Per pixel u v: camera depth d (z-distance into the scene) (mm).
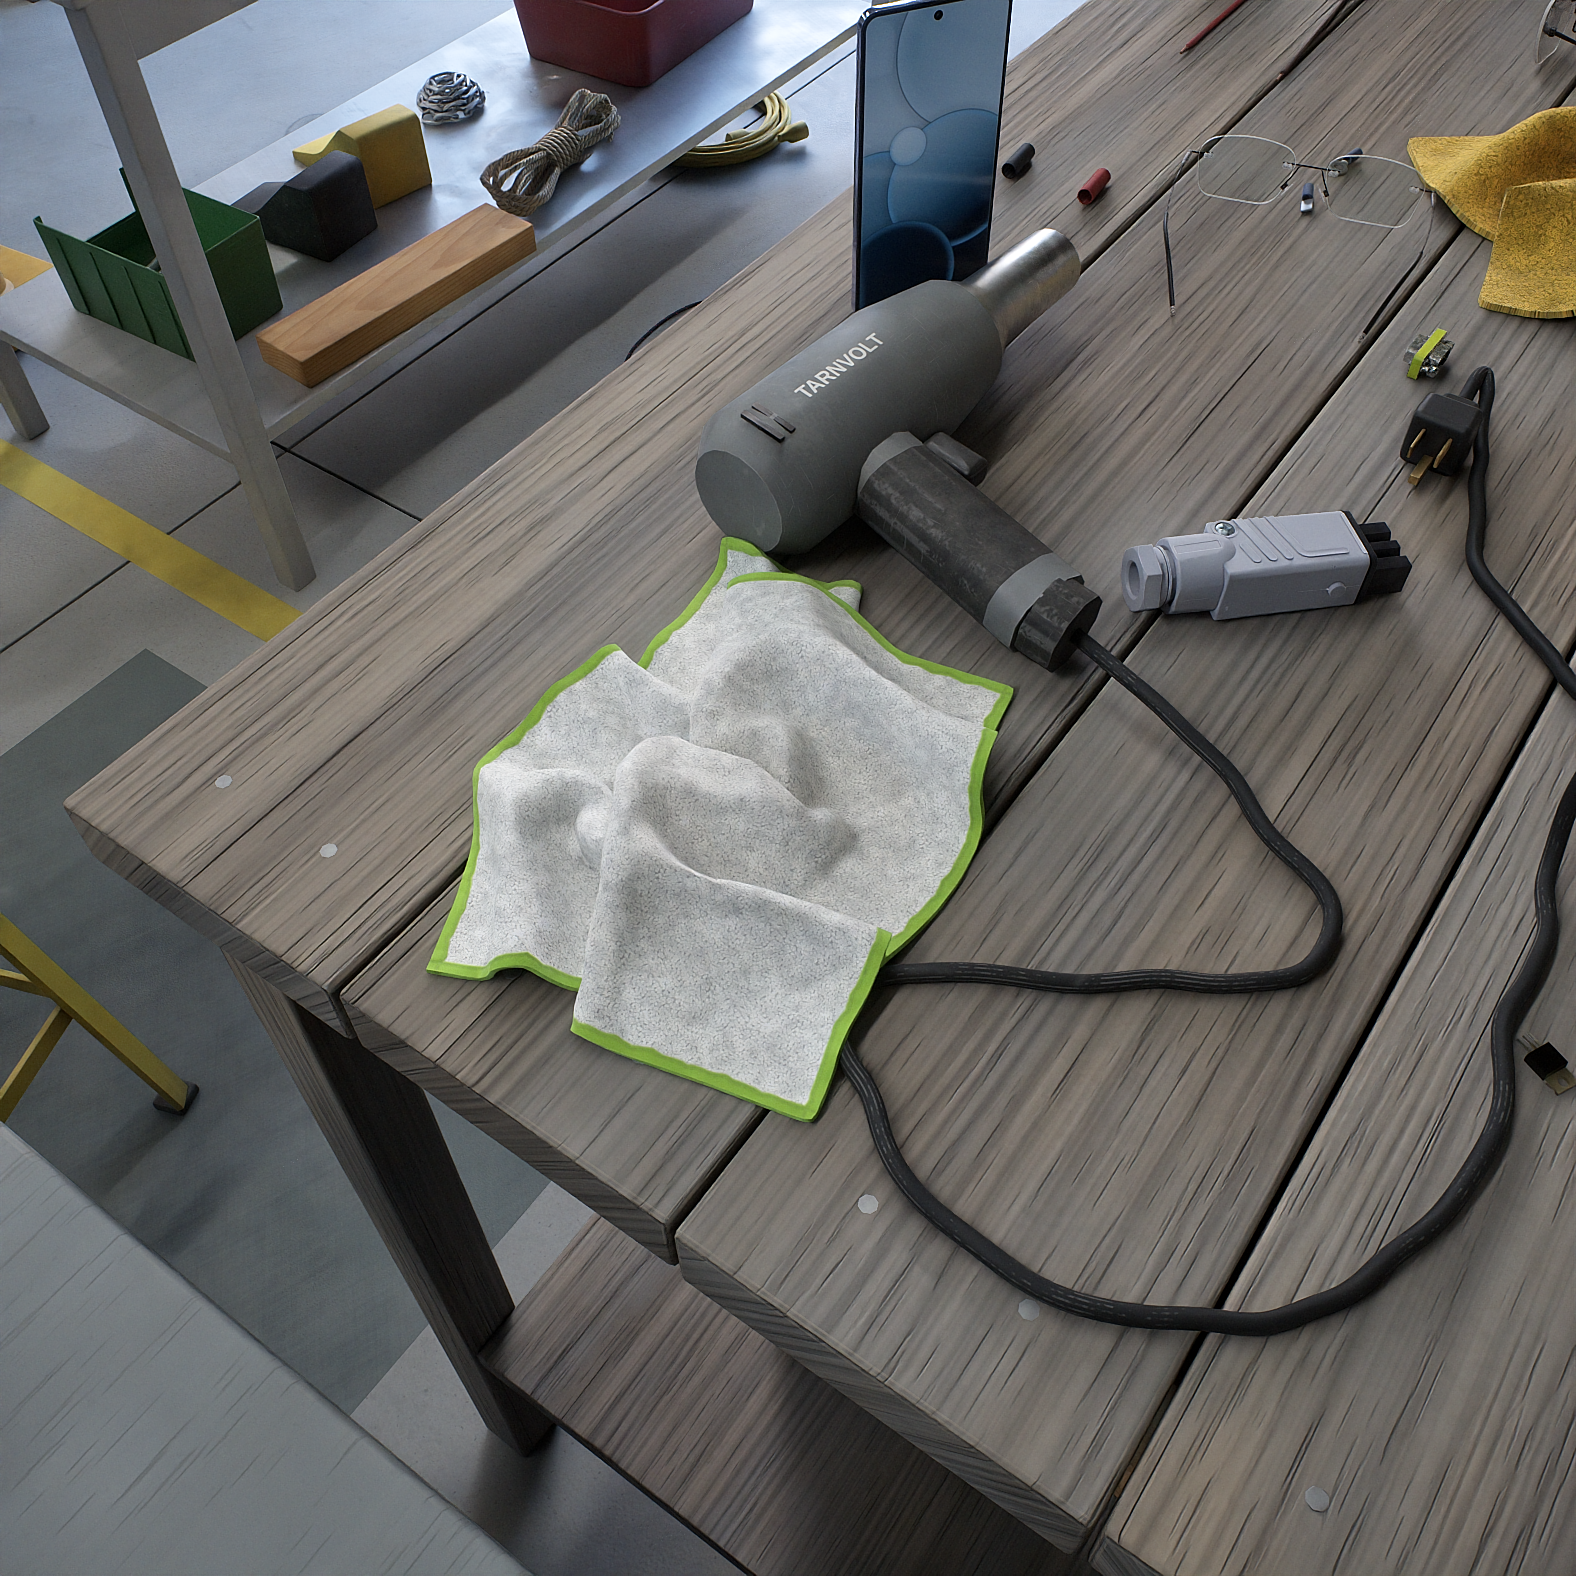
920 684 637
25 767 1716
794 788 583
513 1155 1413
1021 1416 453
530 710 633
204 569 1917
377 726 629
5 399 2040
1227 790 602
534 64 2326
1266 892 571
